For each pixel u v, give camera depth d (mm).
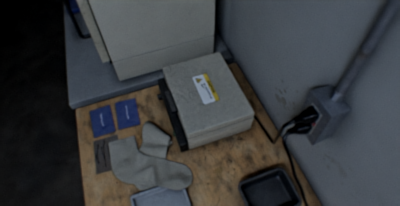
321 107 501
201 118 744
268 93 817
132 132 841
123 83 964
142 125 855
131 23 787
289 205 685
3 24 2717
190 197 713
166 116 872
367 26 403
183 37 896
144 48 876
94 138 834
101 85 963
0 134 1902
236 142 805
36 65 2317
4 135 1896
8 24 2710
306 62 586
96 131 846
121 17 761
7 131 1916
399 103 385
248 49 867
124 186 739
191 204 702
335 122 511
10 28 2666
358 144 496
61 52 2401
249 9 777
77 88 960
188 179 733
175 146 806
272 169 749
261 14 718
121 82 968
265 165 757
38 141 1856
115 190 733
